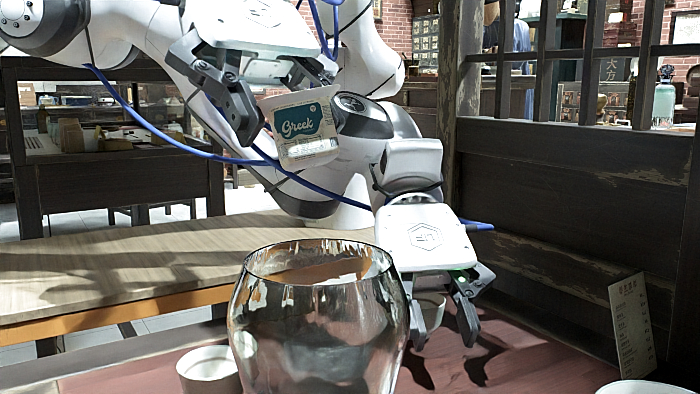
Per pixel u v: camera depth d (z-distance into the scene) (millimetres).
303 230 1223
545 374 577
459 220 672
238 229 1231
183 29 460
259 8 463
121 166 1611
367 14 1106
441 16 974
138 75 1586
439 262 580
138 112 2711
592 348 631
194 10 441
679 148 660
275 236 1177
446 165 1004
